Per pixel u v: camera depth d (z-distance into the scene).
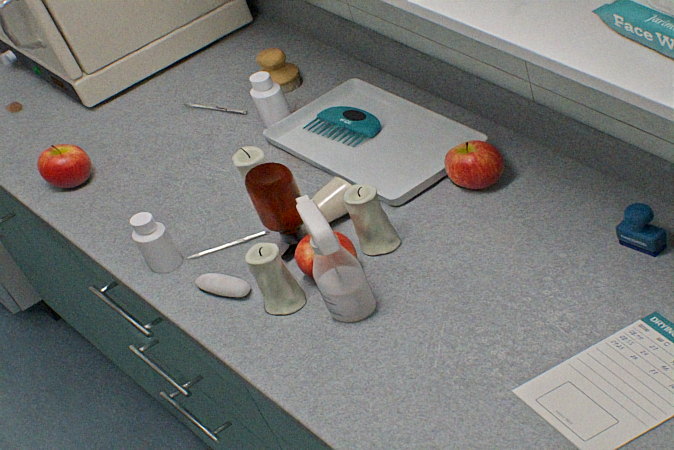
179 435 2.741
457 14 1.432
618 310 1.632
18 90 2.344
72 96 2.241
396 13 2.009
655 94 1.251
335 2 2.144
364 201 1.732
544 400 1.543
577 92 1.771
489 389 1.578
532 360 1.599
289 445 1.911
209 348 1.735
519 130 1.933
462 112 2.015
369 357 1.661
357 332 1.699
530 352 1.610
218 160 2.053
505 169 1.889
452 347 1.644
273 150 2.043
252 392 1.846
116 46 2.189
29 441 2.819
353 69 2.169
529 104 1.871
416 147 1.968
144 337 2.248
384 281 1.762
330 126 2.045
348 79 2.150
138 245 1.834
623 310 1.631
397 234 1.817
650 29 1.276
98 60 2.182
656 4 1.281
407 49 2.045
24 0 2.056
